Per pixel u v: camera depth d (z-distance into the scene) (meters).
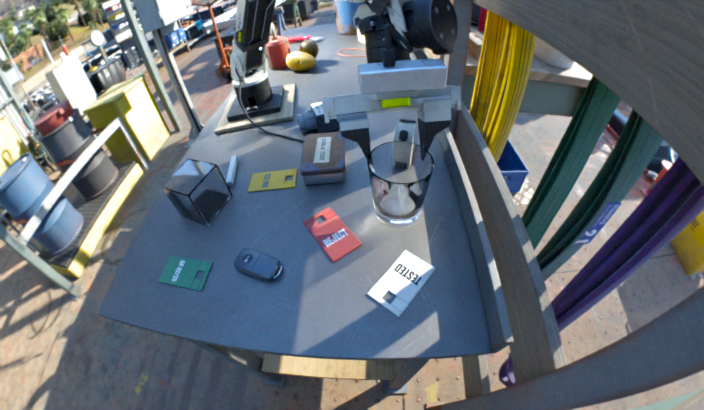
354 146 0.555
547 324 0.328
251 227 0.439
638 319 0.839
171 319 0.337
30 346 1.002
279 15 3.593
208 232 0.441
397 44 0.299
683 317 0.088
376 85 0.265
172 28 1.631
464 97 0.866
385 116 0.624
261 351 0.306
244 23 0.466
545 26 0.287
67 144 1.357
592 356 0.174
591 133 0.311
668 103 0.127
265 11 0.470
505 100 0.560
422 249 0.380
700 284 0.800
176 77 1.761
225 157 0.582
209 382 0.962
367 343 0.302
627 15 0.145
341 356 0.294
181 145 2.243
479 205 0.631
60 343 1.043
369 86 0.265
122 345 1.066
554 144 1.760
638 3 0.127
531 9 0.309
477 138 0.637
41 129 1.206
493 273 0.299
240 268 0.375
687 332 0.082
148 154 2.123
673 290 0.854
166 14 1.344
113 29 3.448
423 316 0.316
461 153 0.757
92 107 1.695
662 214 0.181
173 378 0.969
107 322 1.151
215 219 0.460
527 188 1.237
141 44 1.767
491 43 0.578
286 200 0.472
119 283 0.382
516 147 1.766
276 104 0.668
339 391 0.923
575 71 0.710
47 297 1.255
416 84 0.263
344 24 1.122
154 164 2.104
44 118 1.185
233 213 0.465
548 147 1.741
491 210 0.559
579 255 1.146
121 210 1.755
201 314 0.342
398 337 0.302
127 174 1.862
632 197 1.326
